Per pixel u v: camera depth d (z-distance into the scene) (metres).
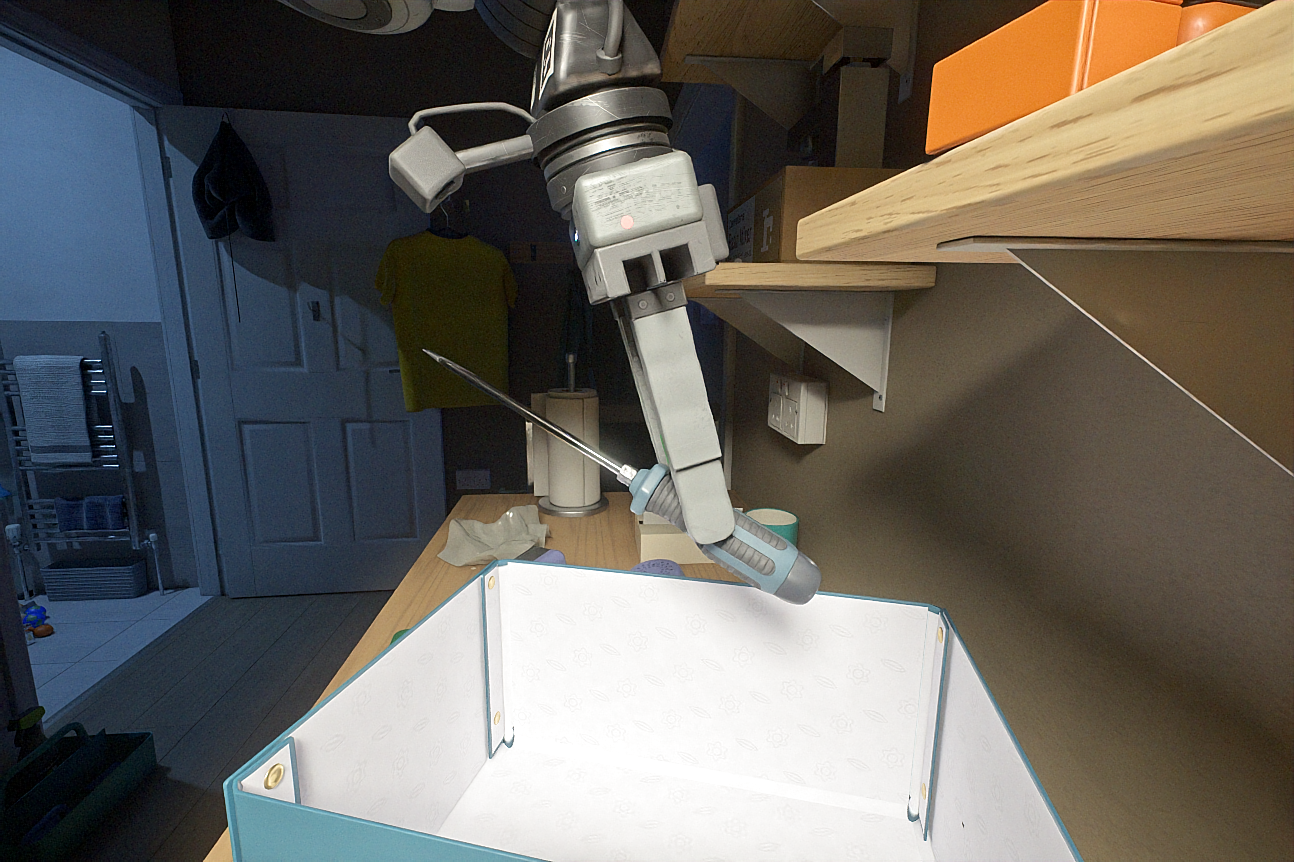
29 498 2.545
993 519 0.487
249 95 2.401
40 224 2.427
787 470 0.993
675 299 0.271
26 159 2.380
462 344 2.503
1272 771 0.292
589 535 1.063
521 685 0.525
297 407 2.522
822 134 0.588
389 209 2.430
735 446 1.346
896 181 0.205
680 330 0.275
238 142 2.257
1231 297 0.237
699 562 0.946
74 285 2.479
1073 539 0.408
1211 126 0.102
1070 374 0.409
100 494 2.637
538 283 2.641
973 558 0.513
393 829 0.240
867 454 0.706
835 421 0.797
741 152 1.258
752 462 1.206
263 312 2.437
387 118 2.362
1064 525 0.415
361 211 2.413
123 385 2.562
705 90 1.724
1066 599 0.414
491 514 1.171
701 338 2.754
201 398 2.512
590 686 0.510
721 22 0.728
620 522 1.131
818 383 0.816
